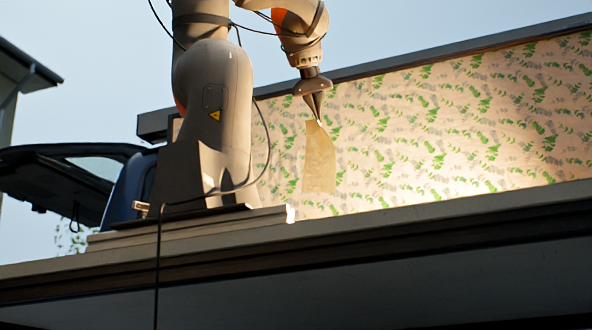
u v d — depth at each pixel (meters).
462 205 1.006
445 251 1.029
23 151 3.783
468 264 1.324
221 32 1.489
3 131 9.511
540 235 0.960
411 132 2.498
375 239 1.051
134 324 1.875
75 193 4.391
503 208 0.983
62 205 4.622
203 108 1.305
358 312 1.832
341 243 1.066
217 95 1.311
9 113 9.692
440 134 2.453
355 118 2.607
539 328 2.041
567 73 2.363
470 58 2.522
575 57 2.374
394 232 1.039
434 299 1.686
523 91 2.398
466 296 1.663
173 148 1.240
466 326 2.120
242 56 1.369
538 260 1.315
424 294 1.614
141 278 1.177
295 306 1.702
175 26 1.461
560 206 0.963
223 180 1.254
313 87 1.808
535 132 2.327
